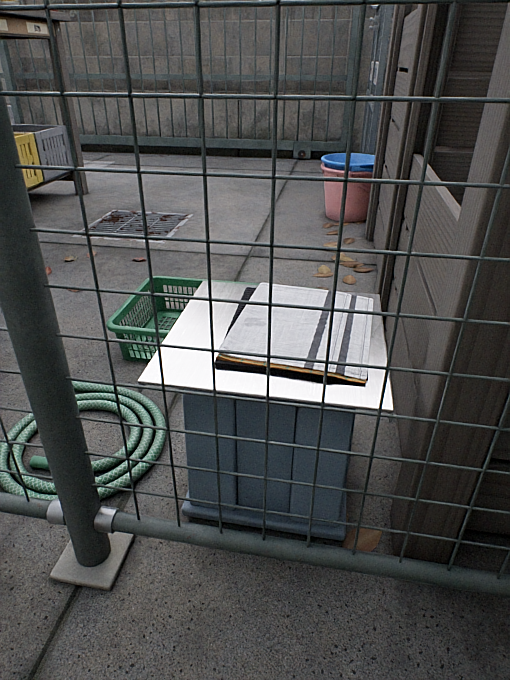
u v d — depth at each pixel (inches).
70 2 124.28
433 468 22.97
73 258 66.56
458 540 20.65
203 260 65.94
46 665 21.92
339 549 22.68
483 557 26.69
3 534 27.95
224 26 117.88
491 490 25.89
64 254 67.92
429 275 29.48
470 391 20.43
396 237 44.34
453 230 24.65
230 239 73.61
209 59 125.04
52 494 30.06
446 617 23.82
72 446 21.48
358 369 22.54
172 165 124.59
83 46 126.22
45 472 32.14
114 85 132.69
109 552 26.34
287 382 21.96
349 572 25.90
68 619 23.76
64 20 82.80
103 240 73.16
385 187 61.40
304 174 115.03
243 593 24.88
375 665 21.93
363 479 31.63
